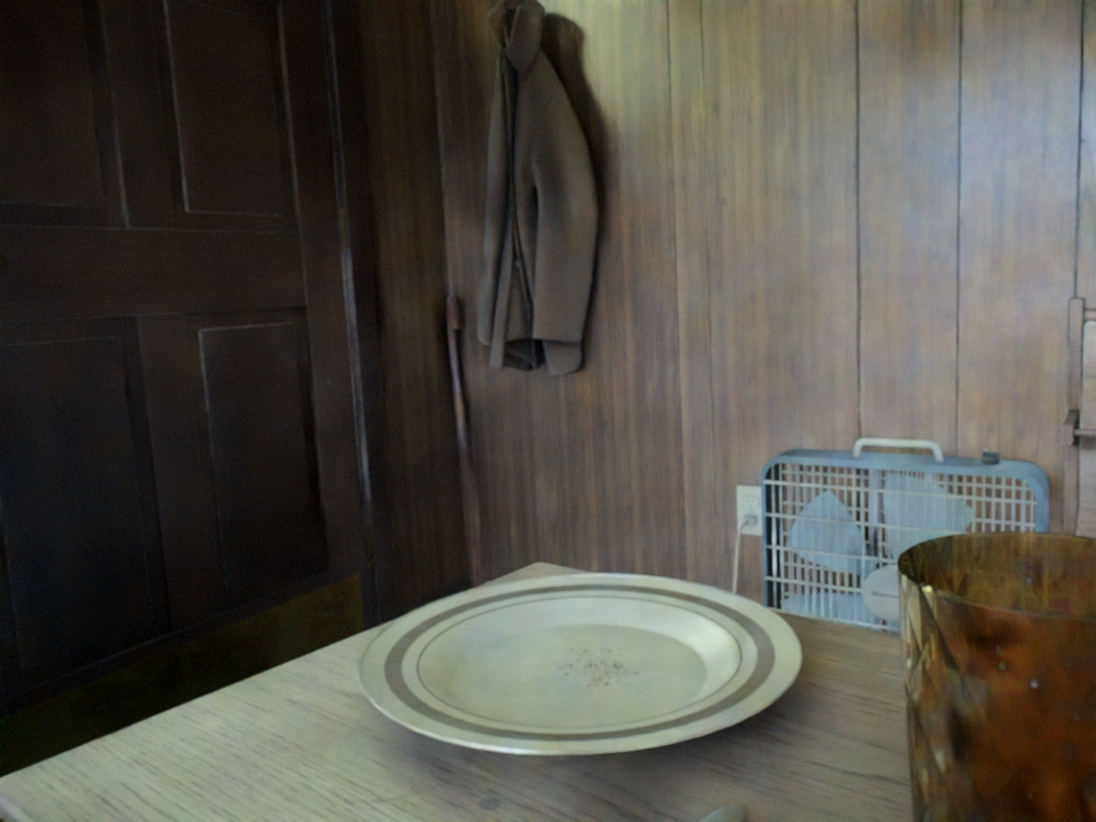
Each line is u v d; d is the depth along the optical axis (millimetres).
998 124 1723
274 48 1973
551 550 2421
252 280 1927
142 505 1739
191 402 1810
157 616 1773
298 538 2062
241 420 1919
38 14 1541
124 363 1699
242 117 1899
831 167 1897
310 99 2047
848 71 1852
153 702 1757
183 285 1787
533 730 401
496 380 2437
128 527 1708
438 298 2443
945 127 1772
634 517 2270
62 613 1607
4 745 1523
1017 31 1685
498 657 512
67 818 382
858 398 1937
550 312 2125
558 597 572
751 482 2092
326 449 2119
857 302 1909
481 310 2282
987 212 1754
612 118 2147
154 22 1731
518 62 2097
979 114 1738
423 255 2386
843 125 1872
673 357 2151
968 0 1720
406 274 2332
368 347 2199
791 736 416
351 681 503
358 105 2171
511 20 2174
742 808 357
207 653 1858
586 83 2170
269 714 468
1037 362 1746
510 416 2429
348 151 2124
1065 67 1653
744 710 404
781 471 1796
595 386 2276
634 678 475
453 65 2366
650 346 2179
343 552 2175
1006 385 1780
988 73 1720
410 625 531
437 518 2467
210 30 1827
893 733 414
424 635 519
